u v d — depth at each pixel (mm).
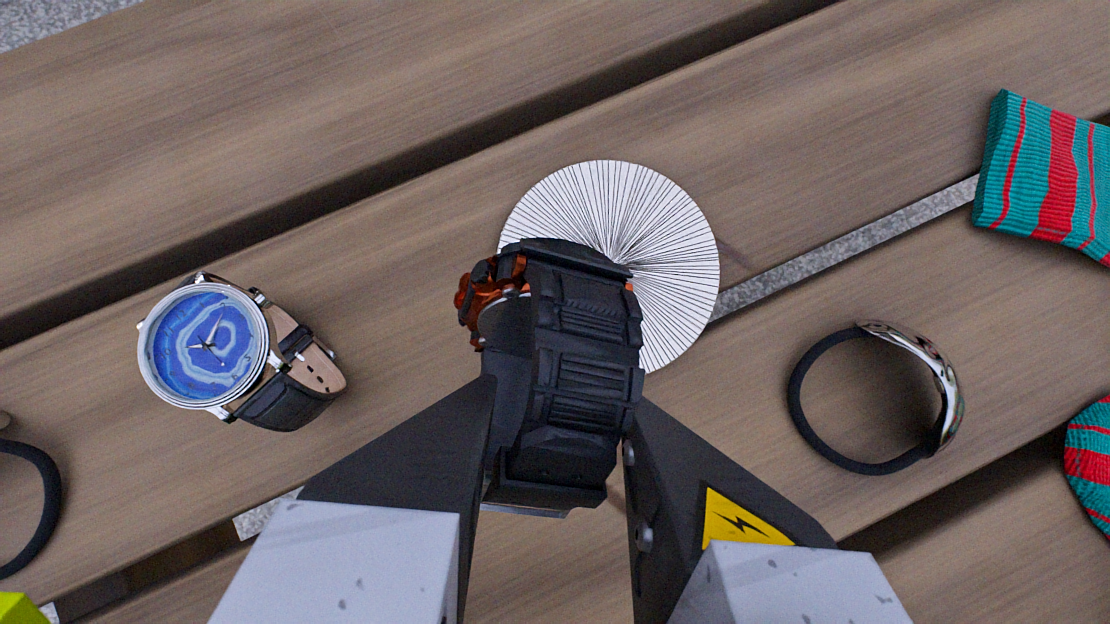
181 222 207
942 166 222
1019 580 200
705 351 208
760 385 207
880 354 210
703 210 215
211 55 217
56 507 188
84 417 196
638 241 209
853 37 228
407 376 202
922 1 232
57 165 208
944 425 177
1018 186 211
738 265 213
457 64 220
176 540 194
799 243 215
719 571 58
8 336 217
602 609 193
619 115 220
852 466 197
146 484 194
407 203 211
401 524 57
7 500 191
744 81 224
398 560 53
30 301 203
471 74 220
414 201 211
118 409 197
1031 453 223
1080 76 230
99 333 200
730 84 223
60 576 188
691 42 234
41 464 186
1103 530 201
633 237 209
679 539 72
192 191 209
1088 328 214
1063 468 208
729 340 209
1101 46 232
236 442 197
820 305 212
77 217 206
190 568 199
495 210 212
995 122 221
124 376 198
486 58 221
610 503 199
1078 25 233
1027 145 212
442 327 205
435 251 209
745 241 214
